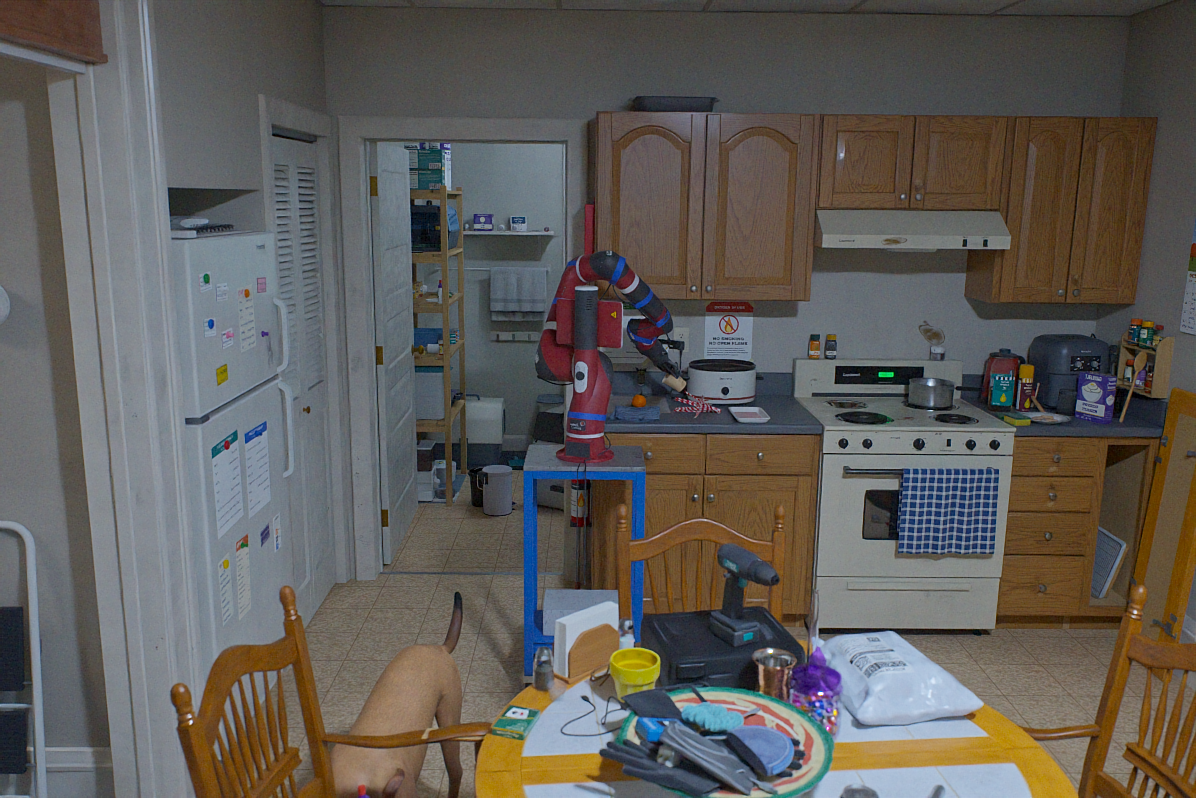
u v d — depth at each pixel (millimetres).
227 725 1781
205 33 2902
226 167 3077
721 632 2136
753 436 3919
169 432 2634
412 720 2478
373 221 4494
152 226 2521
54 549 2679
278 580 3467
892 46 4219
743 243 4062
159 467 2569
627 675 1978
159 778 2719
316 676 3720
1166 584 3768
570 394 4493
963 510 3872
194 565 2776
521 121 4244
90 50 2259
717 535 2607
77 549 2679
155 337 2544
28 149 2470
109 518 2569
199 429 2755
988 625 4049
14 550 2678
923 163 4005
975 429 3873
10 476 2637
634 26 4191
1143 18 4113
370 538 4619
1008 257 4084
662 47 4209
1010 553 4030
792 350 4476
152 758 2703
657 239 4054
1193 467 3664
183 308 2685
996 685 3713
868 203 4034
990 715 2007
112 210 2413
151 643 2640
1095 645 4061
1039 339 4301
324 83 4210
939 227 3976
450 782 2813
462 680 3701
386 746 2049
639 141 3976
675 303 4428
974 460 3904
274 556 3419
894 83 4249
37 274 2531
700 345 4467
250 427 3163
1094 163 4014
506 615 4280
